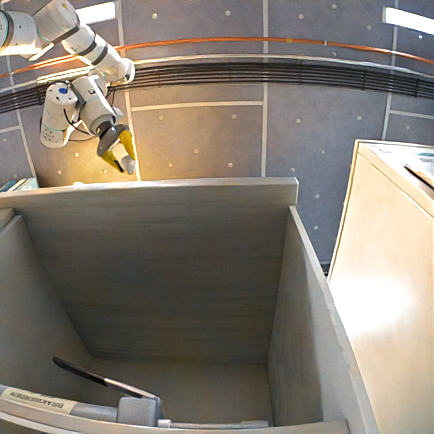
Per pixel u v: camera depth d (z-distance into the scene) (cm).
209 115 160.9
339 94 151.8
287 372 50.8
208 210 51.9
